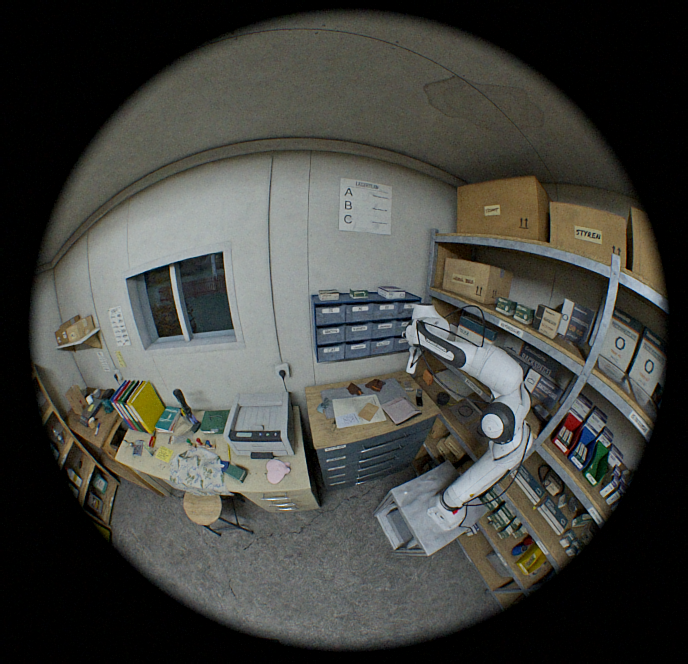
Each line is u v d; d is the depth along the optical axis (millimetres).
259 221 727
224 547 453
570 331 388
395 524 739
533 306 710
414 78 145
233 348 937
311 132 515
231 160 525
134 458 400
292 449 825
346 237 884
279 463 783
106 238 315
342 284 984
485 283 732
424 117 344
